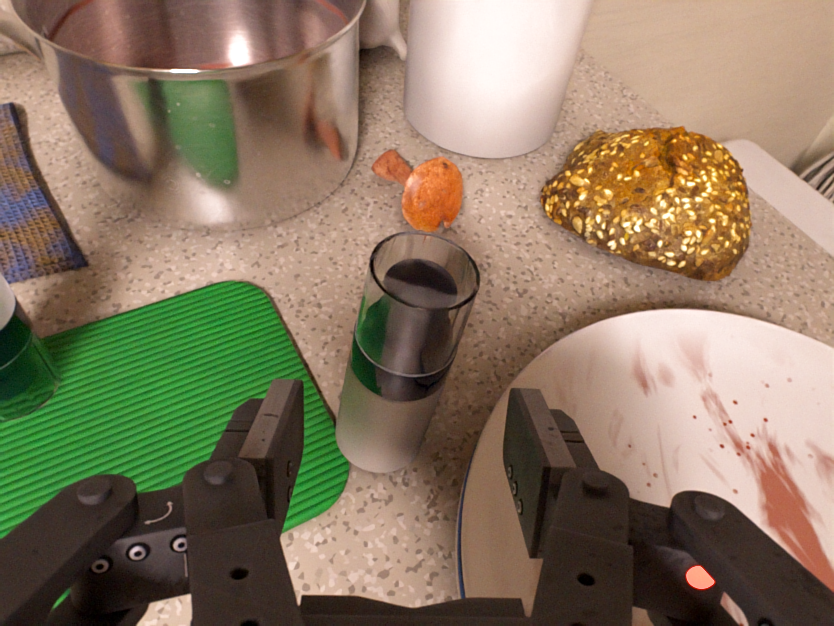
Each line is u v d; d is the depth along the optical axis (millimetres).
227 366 256
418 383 191
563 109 407
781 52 850
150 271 288
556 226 335
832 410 249
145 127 257
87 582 98
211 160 271
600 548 87
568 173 327
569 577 81
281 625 71
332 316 282
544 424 132
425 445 247
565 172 330
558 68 332
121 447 230
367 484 235
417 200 304
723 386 253
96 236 298
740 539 99
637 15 657
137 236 300
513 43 308
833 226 784
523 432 135
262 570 79
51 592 83
